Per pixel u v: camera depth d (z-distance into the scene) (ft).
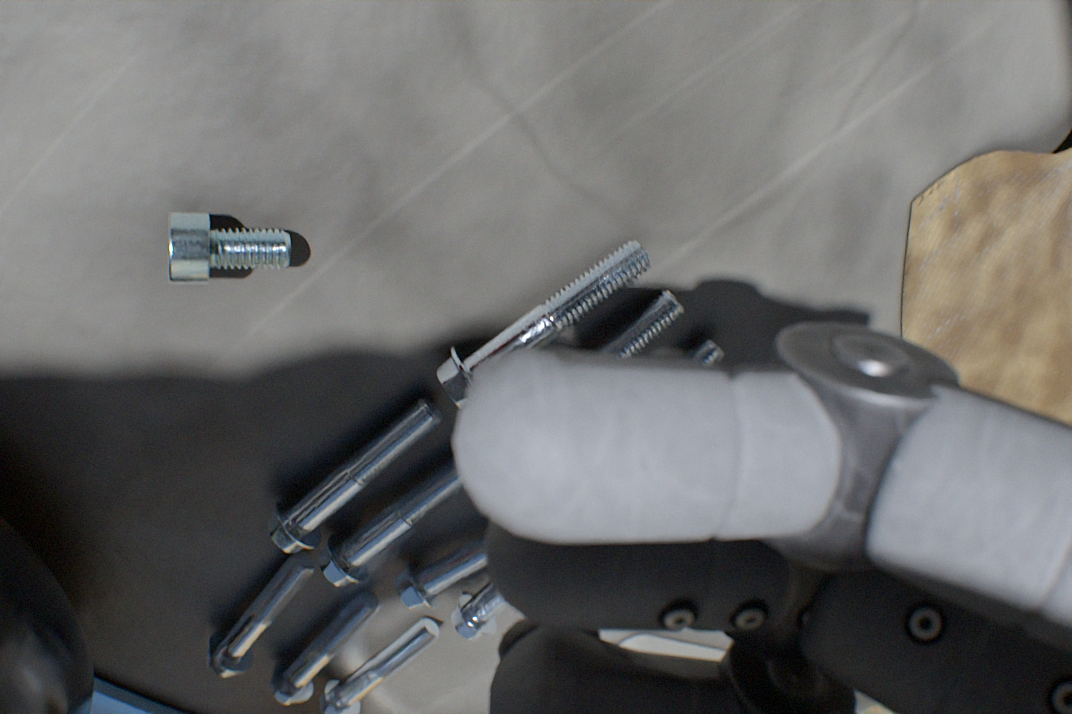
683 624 0.178
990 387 0.530
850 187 0.394
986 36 0.355
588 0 0.300
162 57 0.267
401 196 0.334
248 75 0.282
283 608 0.456
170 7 0.257
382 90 0.302
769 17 0.323
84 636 0.377
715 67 0.333
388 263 0.352
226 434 0.386
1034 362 0.511
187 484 0.399
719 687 0.191
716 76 0.336
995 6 0.344
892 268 0.440
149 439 0.374
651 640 0.616
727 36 0.324
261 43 0.276
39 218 0.289
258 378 0.371
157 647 0.480
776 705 0.186
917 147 0.389
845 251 0.422
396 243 0.347
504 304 0.383
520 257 0.369
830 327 0.168
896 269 0.442
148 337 0.339
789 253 0.411
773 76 0.342
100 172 0.287
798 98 0.353
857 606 0.167
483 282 0.372
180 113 0.283
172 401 0.364
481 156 0.332
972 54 0.360
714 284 0.411
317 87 0.294
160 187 0.299
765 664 0.200
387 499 0.445
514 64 0.310
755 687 0.191
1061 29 0.362
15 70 0.250
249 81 0.284
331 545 0.430
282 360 0.368
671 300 0.388
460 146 0.327
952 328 0.487
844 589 0.170
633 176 0.358
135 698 0.500
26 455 0.358
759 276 0.416
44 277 0.305
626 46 0.317
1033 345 0.505
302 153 0.309
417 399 0.405
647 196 0.366
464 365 0.369
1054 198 0.431
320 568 0.428
